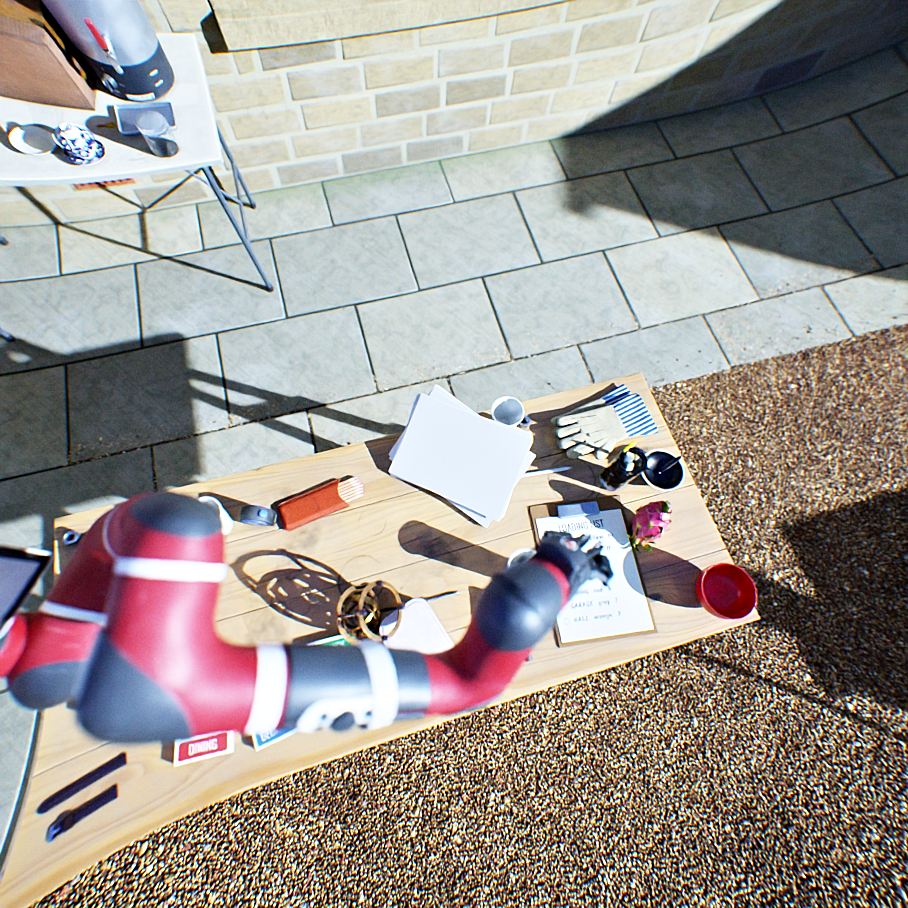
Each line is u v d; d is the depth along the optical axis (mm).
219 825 1661
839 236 2634
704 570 1184
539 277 2484
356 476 1299
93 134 1653
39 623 792
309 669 590
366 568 1217
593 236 2586
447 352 2316
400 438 1299
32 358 2228
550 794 1721
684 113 2939
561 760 1757
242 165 2454
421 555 1232
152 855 1645
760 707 1836
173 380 2214
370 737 1093
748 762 1781
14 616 776
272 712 562
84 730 502
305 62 2134
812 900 1682
